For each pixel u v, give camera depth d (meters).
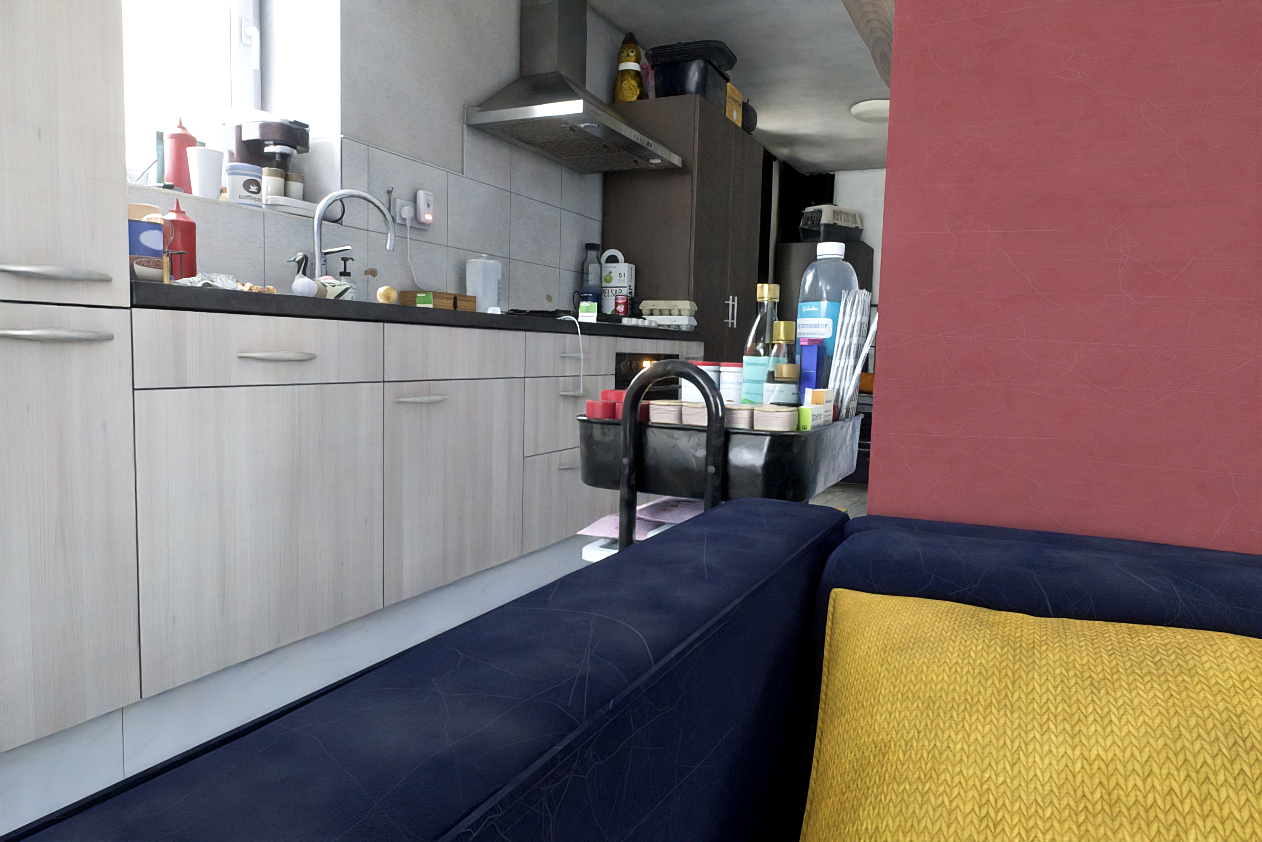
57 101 1.255
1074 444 0.786
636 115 3.932
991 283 0.808
